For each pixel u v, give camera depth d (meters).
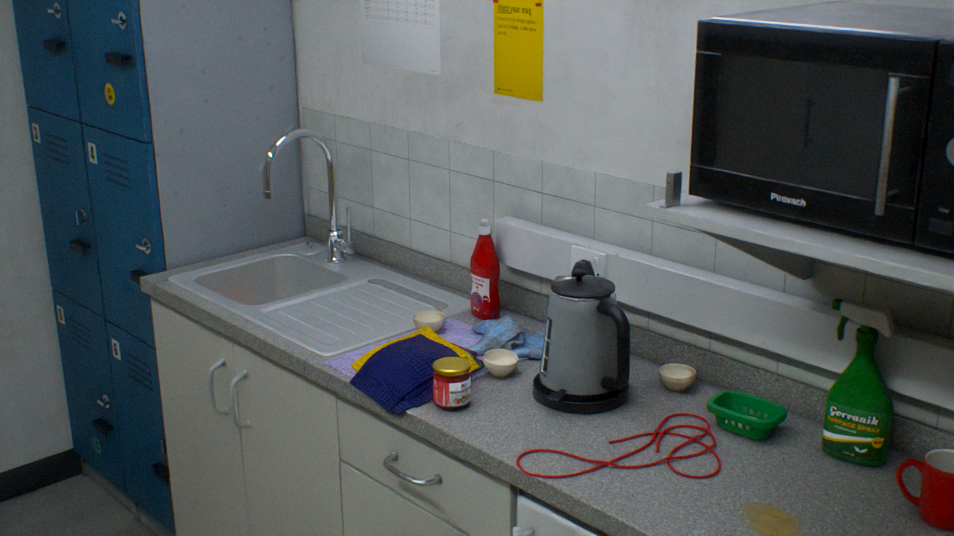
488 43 2.410
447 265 2.661
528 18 2.303
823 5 1.710
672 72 2.062
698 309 2.074
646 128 2.137
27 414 3.514
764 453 1.868
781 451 1.874
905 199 1.385
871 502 1.714
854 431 1.811
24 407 3.502
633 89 2.140
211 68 2.807
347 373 2.192
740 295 1.995
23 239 3.377
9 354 3.430
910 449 1.850
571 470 1.820
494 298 2.447
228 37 2.819
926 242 1.377
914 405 1.837
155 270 2.857
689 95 2.045
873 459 1.809
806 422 1.975
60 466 3.625
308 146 3.011
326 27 2.840
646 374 2.180
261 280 2.912
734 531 1.641
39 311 3.464
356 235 2.918
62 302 3.404
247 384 2.524
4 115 3.255
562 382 2.022
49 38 3.034
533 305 2.465
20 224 3.361
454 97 2.532
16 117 3.280
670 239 2.145
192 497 2.891
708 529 1.647
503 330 2.291
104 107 2.869
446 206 2.629
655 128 2.121
